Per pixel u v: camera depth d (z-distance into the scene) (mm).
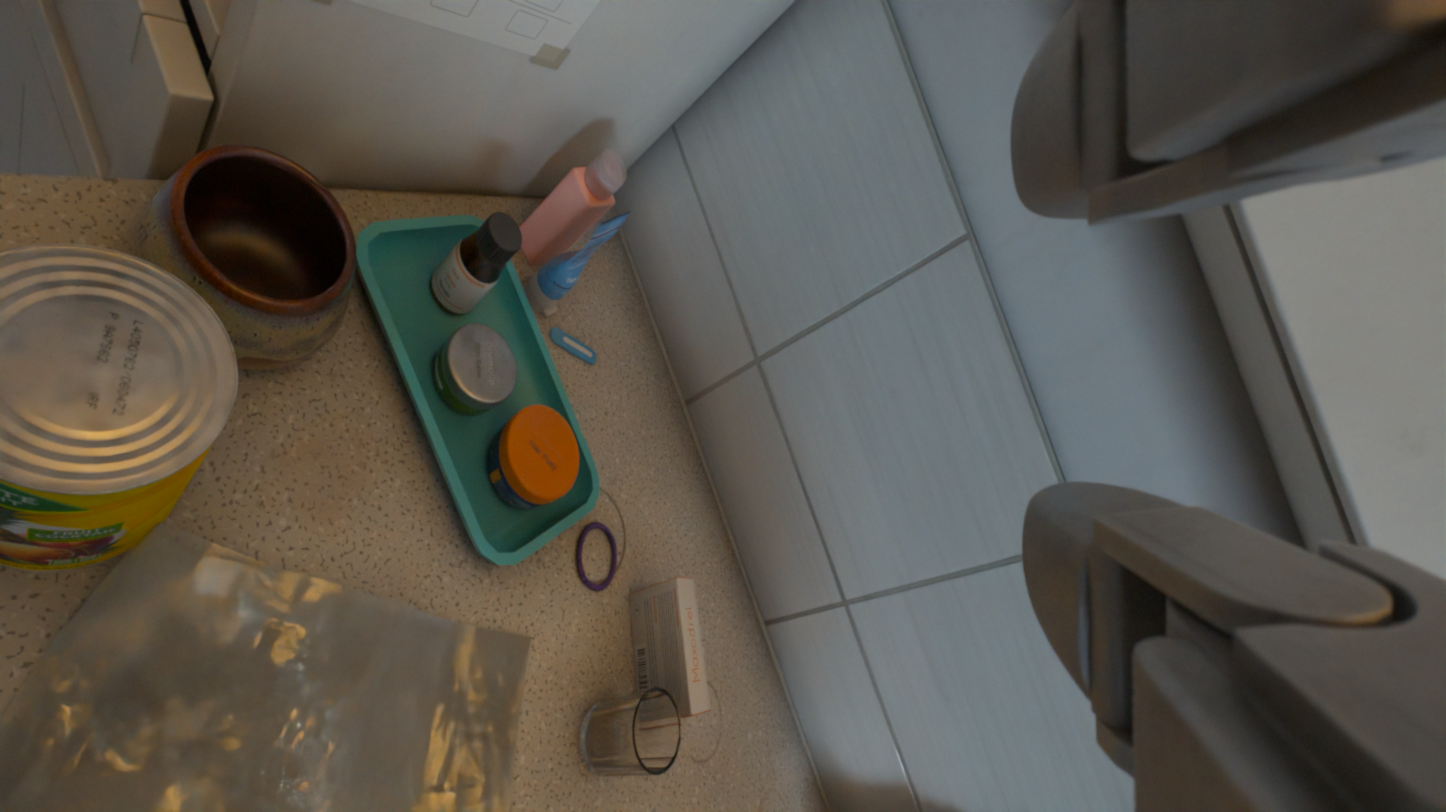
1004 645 466
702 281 557
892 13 430
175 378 213
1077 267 401
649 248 584
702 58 461
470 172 447
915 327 458
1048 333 417
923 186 436
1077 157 71
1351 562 58
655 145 558
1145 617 72
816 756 587
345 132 350
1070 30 70
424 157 405
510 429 388
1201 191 55
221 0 289
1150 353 387
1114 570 73
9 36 408
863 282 474
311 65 298
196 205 302
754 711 547
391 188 418
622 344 552
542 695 392
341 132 348
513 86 385
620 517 488
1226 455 376
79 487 187
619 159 542
